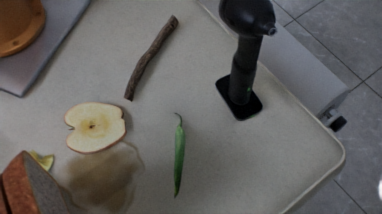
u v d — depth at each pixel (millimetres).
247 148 524
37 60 567
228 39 607
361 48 1448
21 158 370
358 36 1472
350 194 1202
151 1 635
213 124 539
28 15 576
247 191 498
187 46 596
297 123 542
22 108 544
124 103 550
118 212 482
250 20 389
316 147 527
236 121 542
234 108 542
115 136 519
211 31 610
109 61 581
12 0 531
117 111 536
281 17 1506
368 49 1447
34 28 580
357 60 1424
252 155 520
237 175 507
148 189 496
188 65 581
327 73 669
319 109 642
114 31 606
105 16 619
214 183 502
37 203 349
